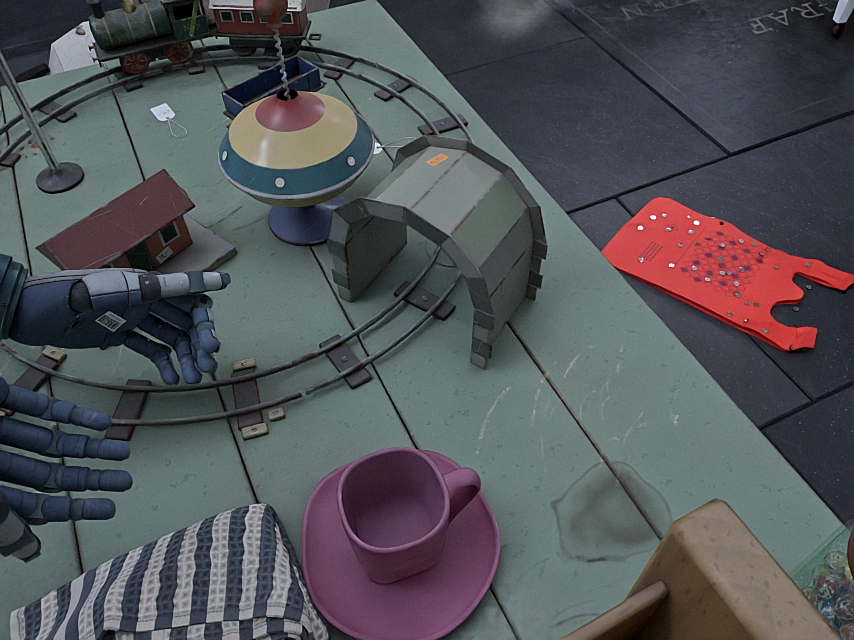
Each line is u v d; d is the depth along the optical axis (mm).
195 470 607
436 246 775
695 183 1783
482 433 627
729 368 1425
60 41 1179
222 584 503
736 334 1479
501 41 2217
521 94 2034
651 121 1947
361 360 679
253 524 535
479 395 652
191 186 842
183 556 517
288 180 675
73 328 546
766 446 617
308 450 618
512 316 711
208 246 764
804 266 1590
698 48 2179
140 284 539
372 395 654
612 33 2239
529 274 701
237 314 716
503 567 552
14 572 553
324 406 647
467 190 611
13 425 439
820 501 584
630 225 1685
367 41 1044
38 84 980
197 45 1041
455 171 620
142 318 588
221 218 806
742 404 1372
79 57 1166
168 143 894
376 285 739
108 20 913
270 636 478
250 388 653
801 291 1526
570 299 725
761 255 1591
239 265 759
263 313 717
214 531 529
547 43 2206
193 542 525
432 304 716
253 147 681
